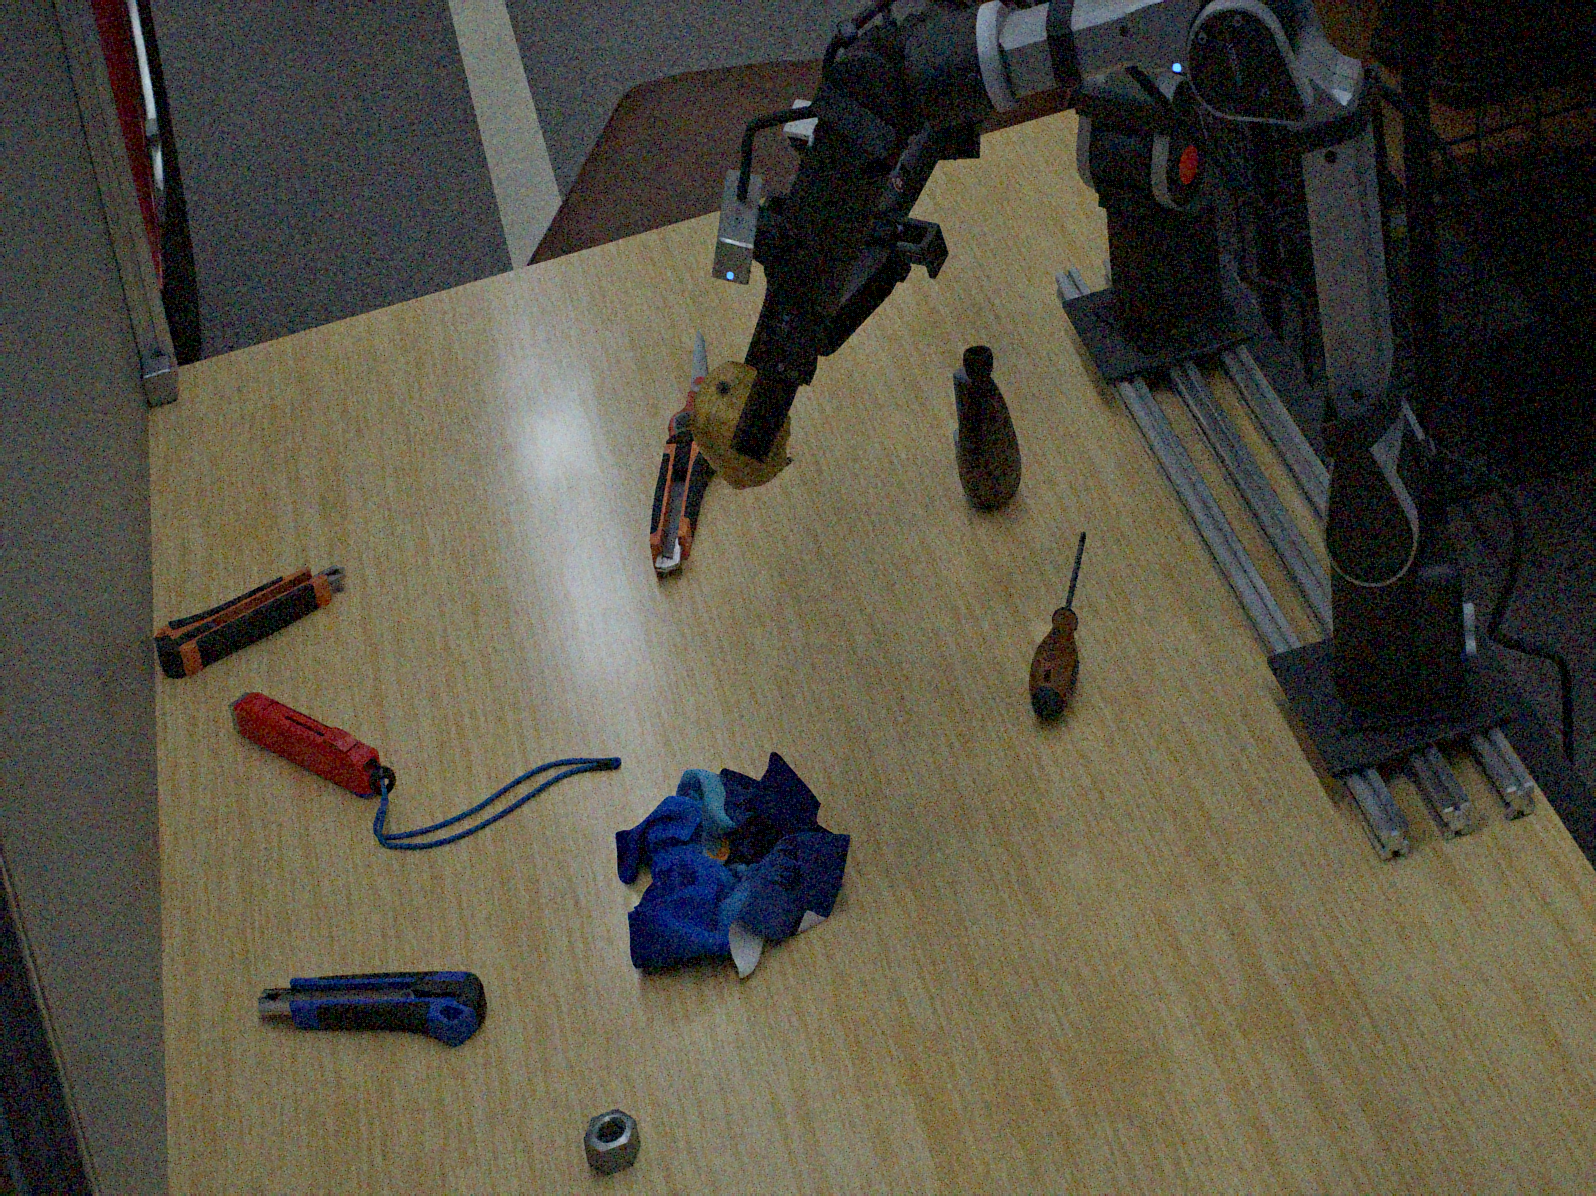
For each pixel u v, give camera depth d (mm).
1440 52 3486
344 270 4820
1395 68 3602
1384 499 1906
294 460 2586
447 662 2295
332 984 1985
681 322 2659
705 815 2031
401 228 4905
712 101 3674
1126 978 1877
